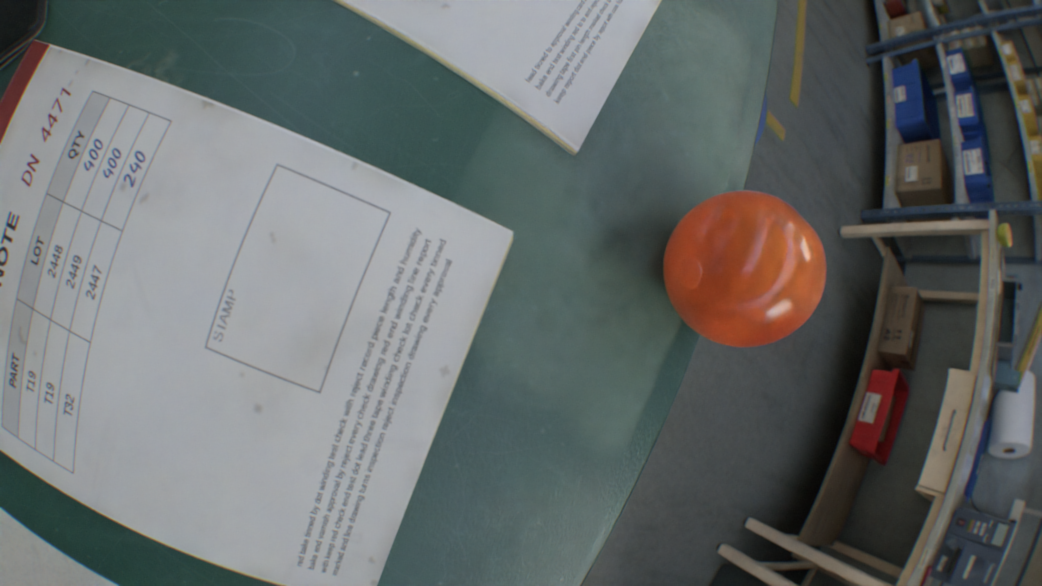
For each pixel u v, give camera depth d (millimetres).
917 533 1083
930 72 1586
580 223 154
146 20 92
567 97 148
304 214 119
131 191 97
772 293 116
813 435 1505
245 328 115
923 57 1487
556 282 152
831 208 1463
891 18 1669
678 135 170
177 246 105
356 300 126
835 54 1529
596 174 156
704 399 1210
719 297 123
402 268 131
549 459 156
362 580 130
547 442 155
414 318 133
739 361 1260
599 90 152
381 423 131
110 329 97
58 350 89
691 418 1195
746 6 189
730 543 1348
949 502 690
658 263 168
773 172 1293
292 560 121
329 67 119
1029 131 770
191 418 109
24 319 82
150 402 103
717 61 179
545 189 149
